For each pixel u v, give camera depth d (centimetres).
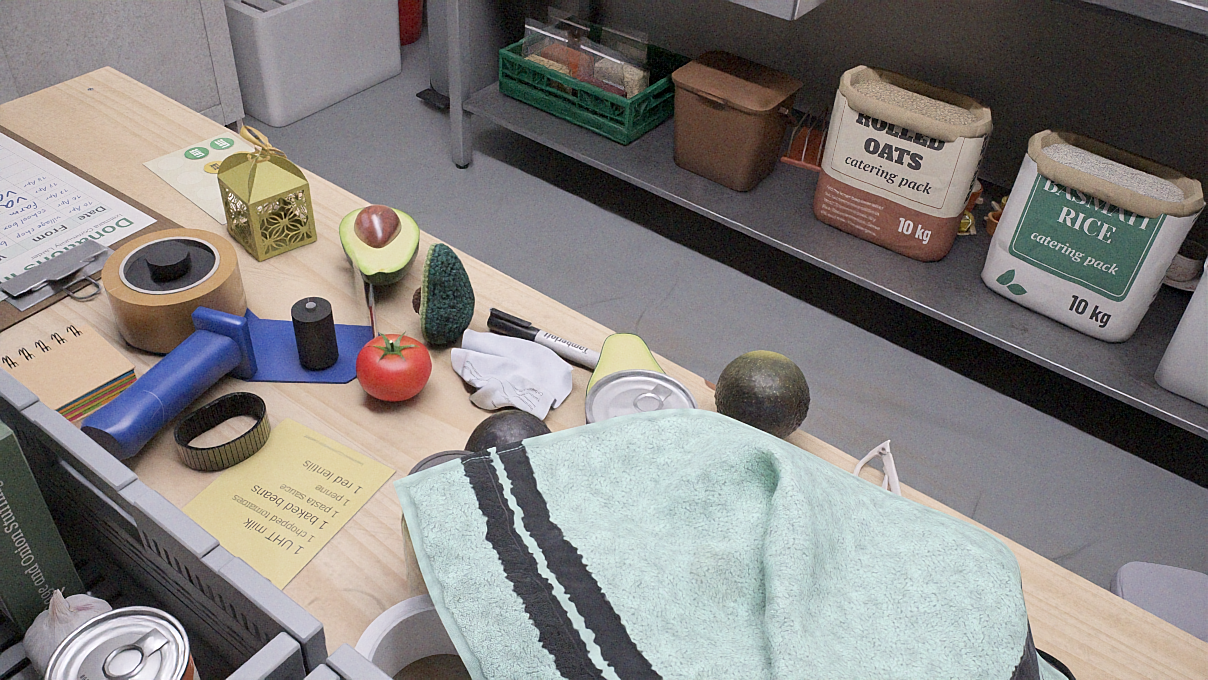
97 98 115.1
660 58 259.7
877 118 200.7
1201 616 169.4
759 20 262.8
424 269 82.4
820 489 59.8
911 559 58.9
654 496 62.1
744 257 246.5
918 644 54.9
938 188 202.7
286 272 93.0
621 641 52.7
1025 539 184.8
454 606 55.4
